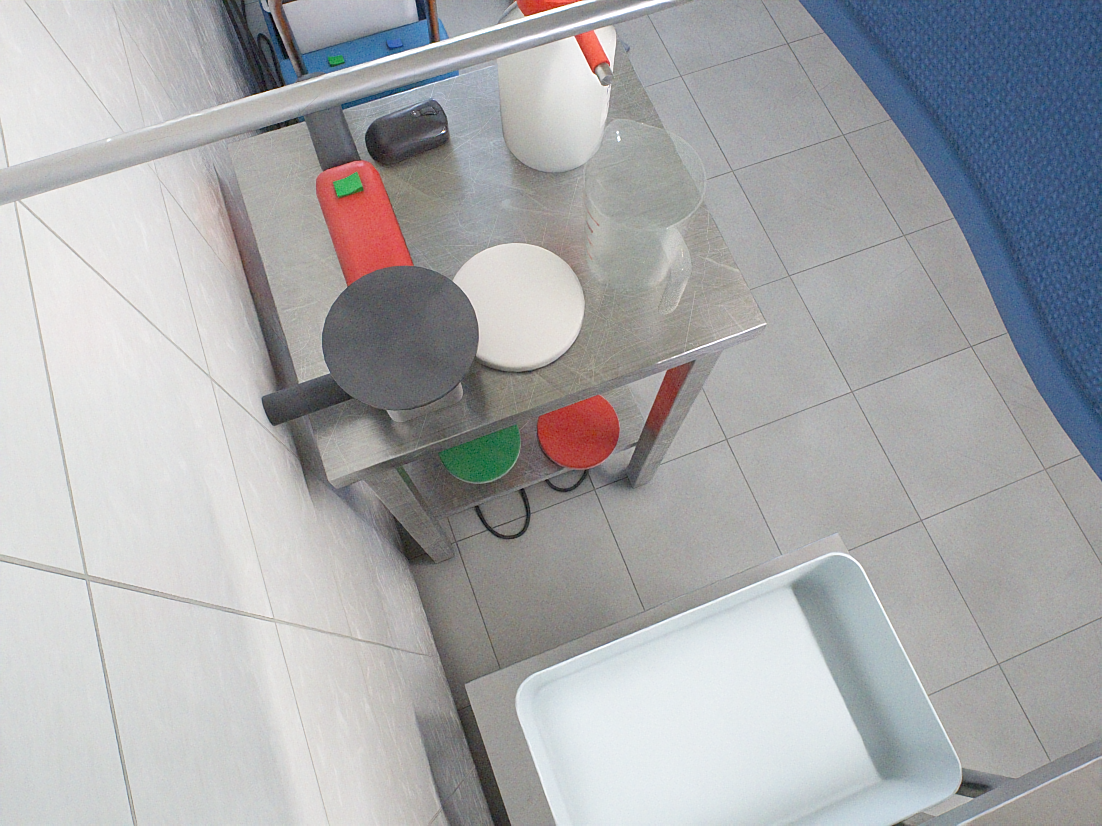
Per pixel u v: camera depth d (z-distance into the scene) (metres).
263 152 0.935
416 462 1.411
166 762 0.342
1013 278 0.148
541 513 1.607
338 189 0.836
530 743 0.793
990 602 1.564
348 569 0.915
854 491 1.634
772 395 1.701
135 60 0.761
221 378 0.660
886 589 1.569
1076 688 1.513
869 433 1.676
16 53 0.462
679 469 1.643
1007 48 0.136
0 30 0.450
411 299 0.761
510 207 0.916
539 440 1.412
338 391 0.788
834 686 0.917
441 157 0.937
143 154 0.199
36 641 0.281
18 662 0.267
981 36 0.140
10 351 0.335
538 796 0.876
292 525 0.722
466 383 0.843
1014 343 0.152
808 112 1.948
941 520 1.617
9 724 0.251
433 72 0.210
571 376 0.848
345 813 0.569
